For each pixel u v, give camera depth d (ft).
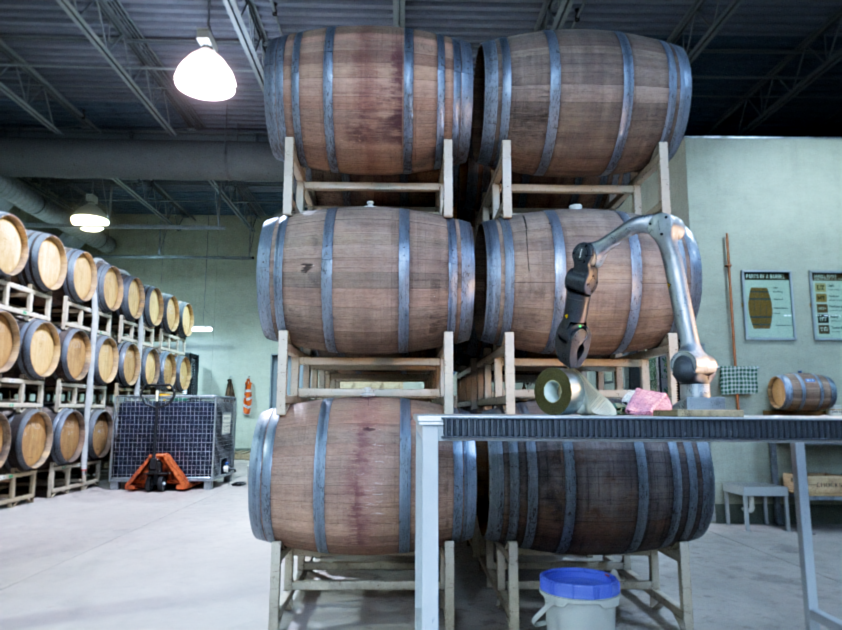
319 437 9.052
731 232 19.486
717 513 18.323
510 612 9.102
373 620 9.659
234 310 45.635
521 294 9.405
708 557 13.993
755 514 18.347
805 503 8.119
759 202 19.639
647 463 8.994
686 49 24.792
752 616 9.988
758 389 18.844
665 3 22.524
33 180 39.200
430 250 9.389
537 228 9.633
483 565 12.001
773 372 18.925
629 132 10.001
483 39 24.479
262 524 9.074
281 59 9.795
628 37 10.113
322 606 10.341
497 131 10.093
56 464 23.470
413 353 12.142
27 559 13.653
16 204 34.280
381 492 8.807
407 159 10.333
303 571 11.385
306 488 8.829
